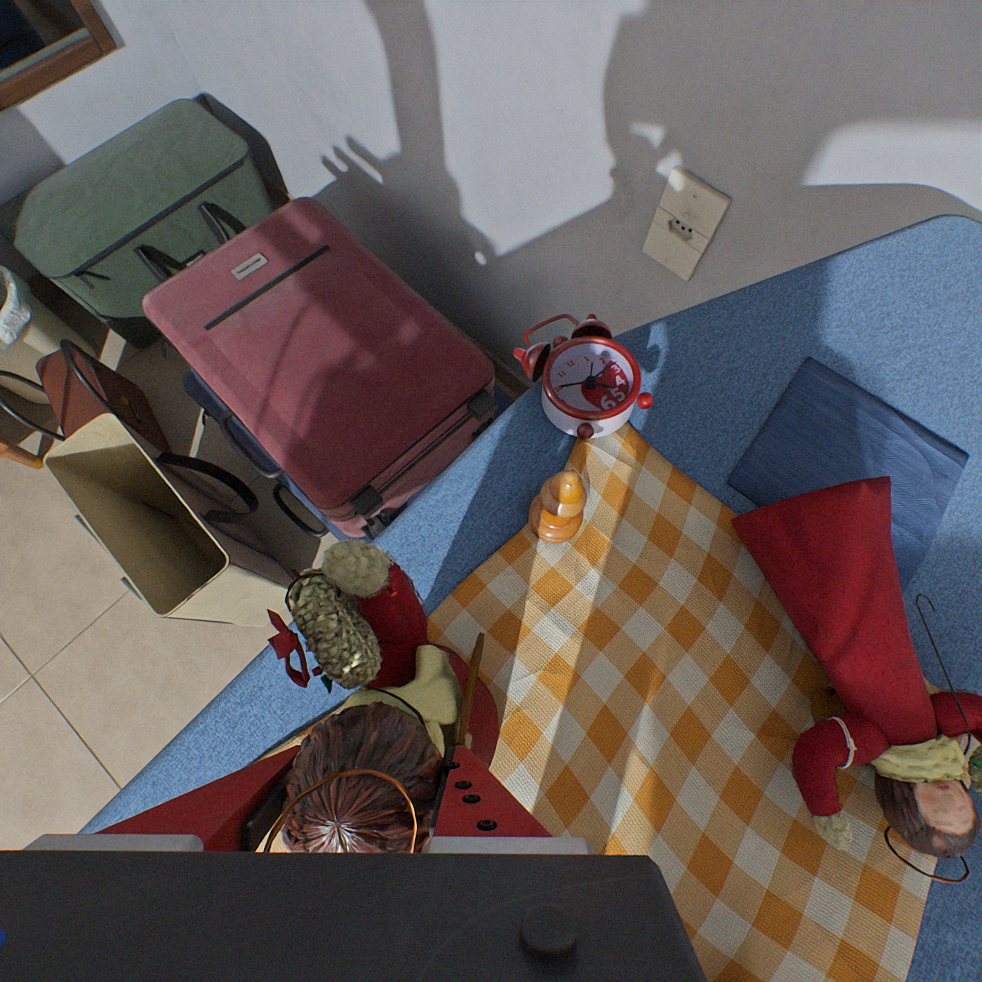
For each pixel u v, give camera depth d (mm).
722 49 465
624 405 282
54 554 1133
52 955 51
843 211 492
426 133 827
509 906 57
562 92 607
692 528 290
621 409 282
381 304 806
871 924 231
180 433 1234
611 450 304
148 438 1131
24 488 1181
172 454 880
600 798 246
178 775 245
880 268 355
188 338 785
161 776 245
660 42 496
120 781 995
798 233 536
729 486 300
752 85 469
